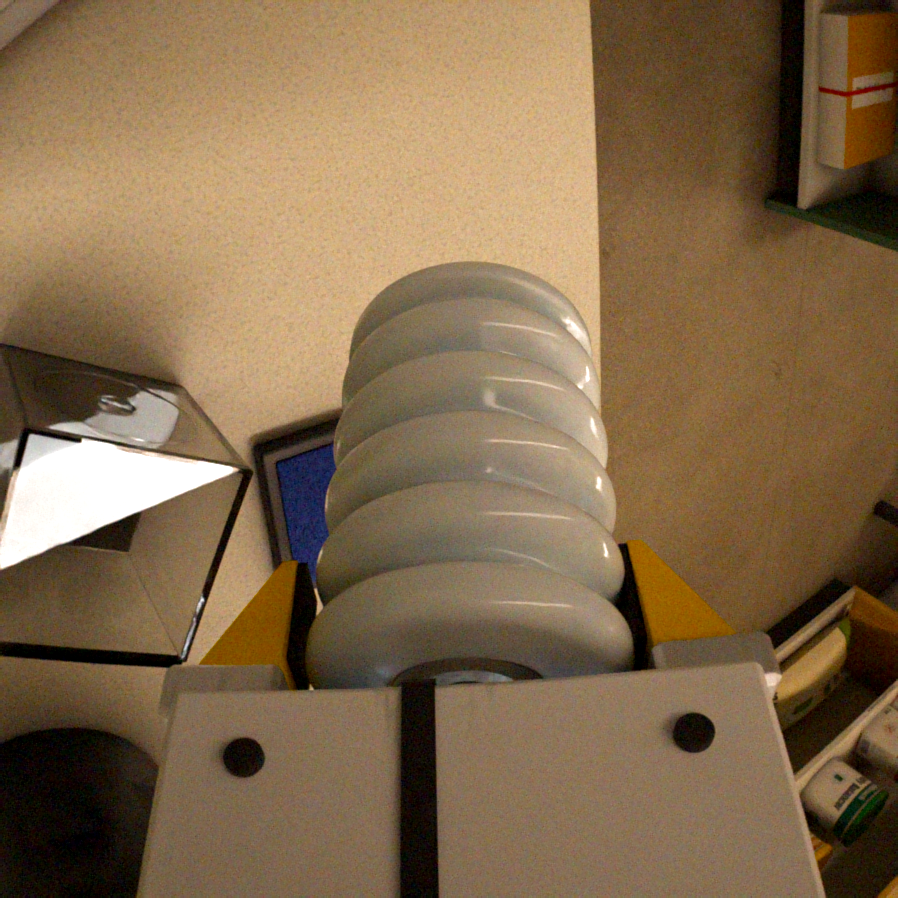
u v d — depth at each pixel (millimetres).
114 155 271
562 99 365
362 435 184
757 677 121
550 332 189
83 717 360
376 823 107
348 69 305
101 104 260
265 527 375
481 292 197
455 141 345
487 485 152
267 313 332
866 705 2571
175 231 296
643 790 109
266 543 379
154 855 104
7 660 326
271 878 101
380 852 104
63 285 280
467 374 173
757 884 96
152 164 280
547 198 385
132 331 303
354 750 116
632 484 1763
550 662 148
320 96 304
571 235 403
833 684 2505
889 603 2961
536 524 151
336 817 108
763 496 2114
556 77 358
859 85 1398
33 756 328
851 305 1994
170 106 274
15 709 337
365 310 208
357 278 348
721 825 103
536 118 362
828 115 1445
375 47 307
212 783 113
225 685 145
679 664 143
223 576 373
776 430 2016
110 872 269
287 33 286
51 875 263
